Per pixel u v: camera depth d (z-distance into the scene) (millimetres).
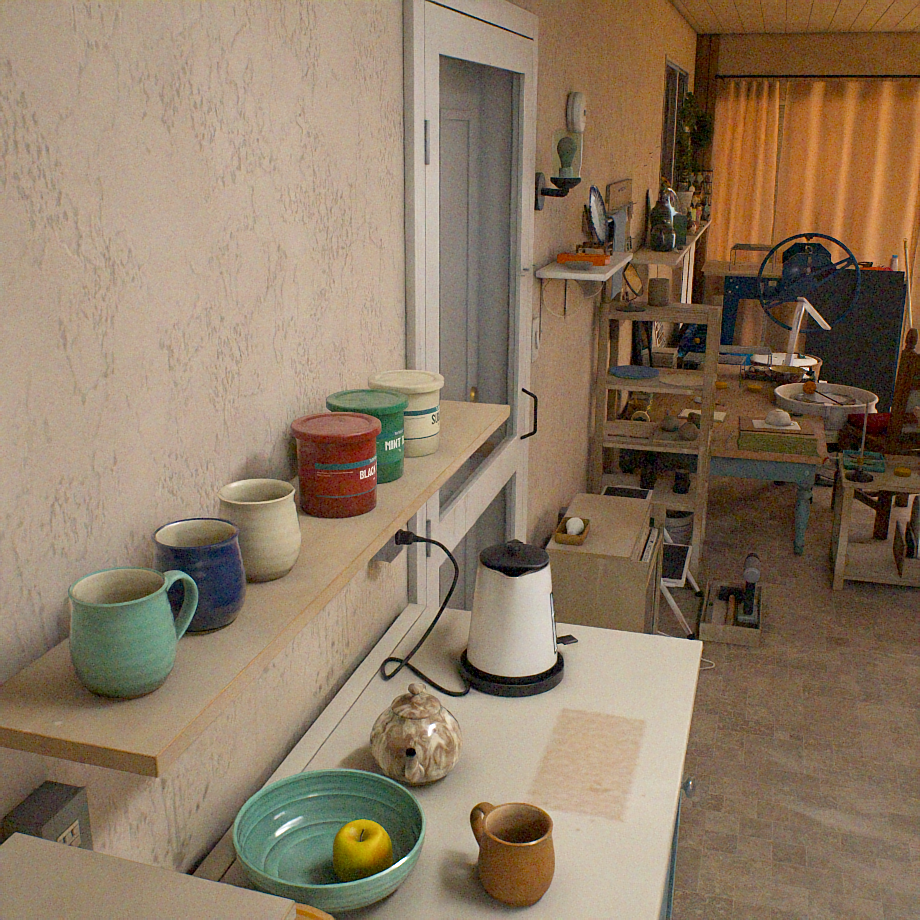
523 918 1268
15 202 947
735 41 7653
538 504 3417
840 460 4520
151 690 940
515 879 1260
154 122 1148
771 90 7610
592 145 3818
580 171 3631
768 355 6146
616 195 4373
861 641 3932
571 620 3196
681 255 5141
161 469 1224
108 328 1101
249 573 1167
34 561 1017
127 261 1123
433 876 1340
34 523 1013
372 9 1714
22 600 1005
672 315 4132
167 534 1078
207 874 1341
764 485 5679
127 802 1212
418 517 2121
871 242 7681
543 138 3025
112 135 1077
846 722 3388
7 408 962
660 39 5569
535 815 1320
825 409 5216
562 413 3693
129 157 1109
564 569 3157
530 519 3314
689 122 6160
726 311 7259
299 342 1558
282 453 1535
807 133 7571
